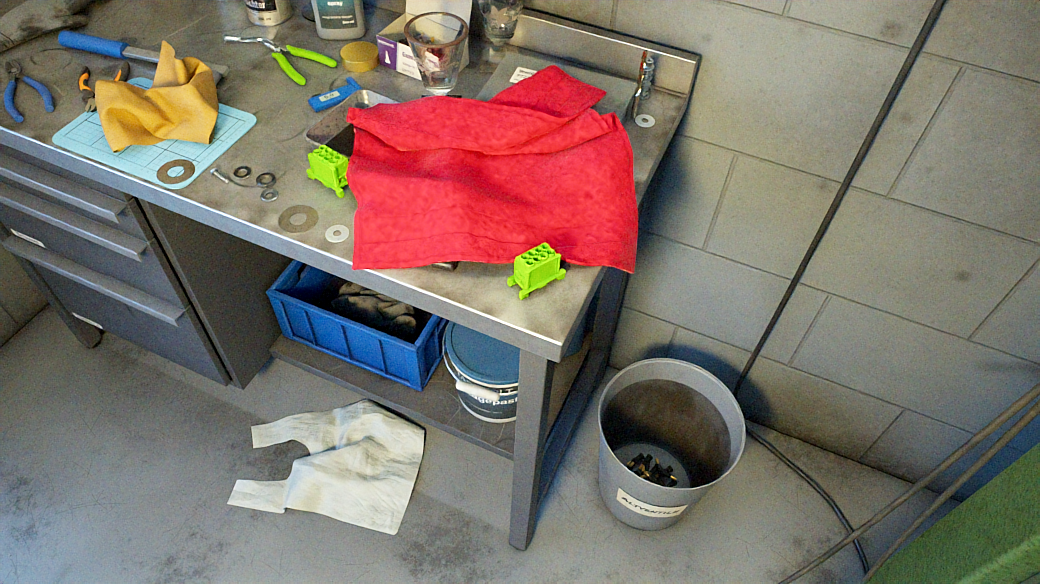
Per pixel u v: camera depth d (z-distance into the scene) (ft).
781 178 3.968
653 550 5.013
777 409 5.448
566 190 3.096
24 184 3.849
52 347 5.892
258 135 3.369
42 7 3.848
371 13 4.084
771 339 4.926
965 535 2.314
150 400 5.616
